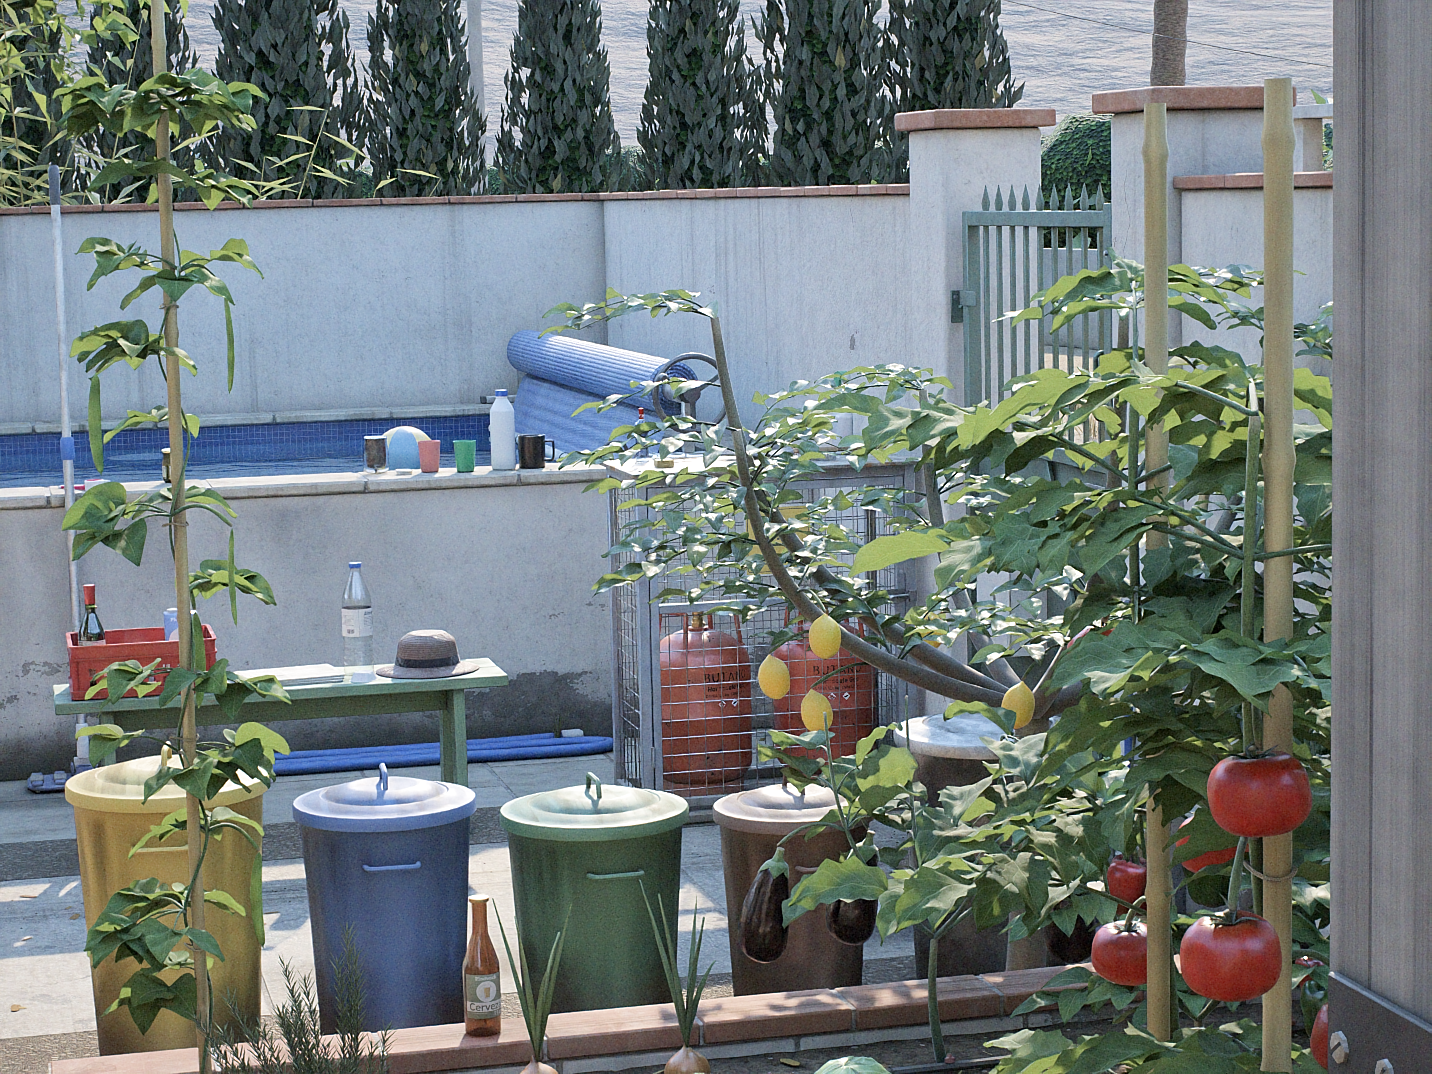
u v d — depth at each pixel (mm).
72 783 5762
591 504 9176
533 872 5921
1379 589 464
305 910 7112
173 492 4113
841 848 6046
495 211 12214
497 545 9112
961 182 7803
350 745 9061
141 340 3989
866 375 5937
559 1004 5947
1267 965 1787
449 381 12241
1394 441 457
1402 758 460
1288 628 1864
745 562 5289
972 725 6152
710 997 6261
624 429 4985
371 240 12093
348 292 12090
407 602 9058
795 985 6070
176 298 3909
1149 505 1892
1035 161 7851
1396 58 449
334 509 8965
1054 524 1879
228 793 5662
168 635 7828
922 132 7937
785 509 7973
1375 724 468
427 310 12184
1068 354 7080
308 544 8957
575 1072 4529
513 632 9157
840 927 4488
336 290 12076
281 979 6481
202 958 4196
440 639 7938
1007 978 4790
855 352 8826
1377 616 466
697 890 7231
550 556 9160
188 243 11900
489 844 7799
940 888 2252
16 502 8693
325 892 5827
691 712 8040
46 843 7922
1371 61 458
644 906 5926
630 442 9911
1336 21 469
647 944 5946
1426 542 448
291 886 7366
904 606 8099
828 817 4672
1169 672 1807
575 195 12271
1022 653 7356
